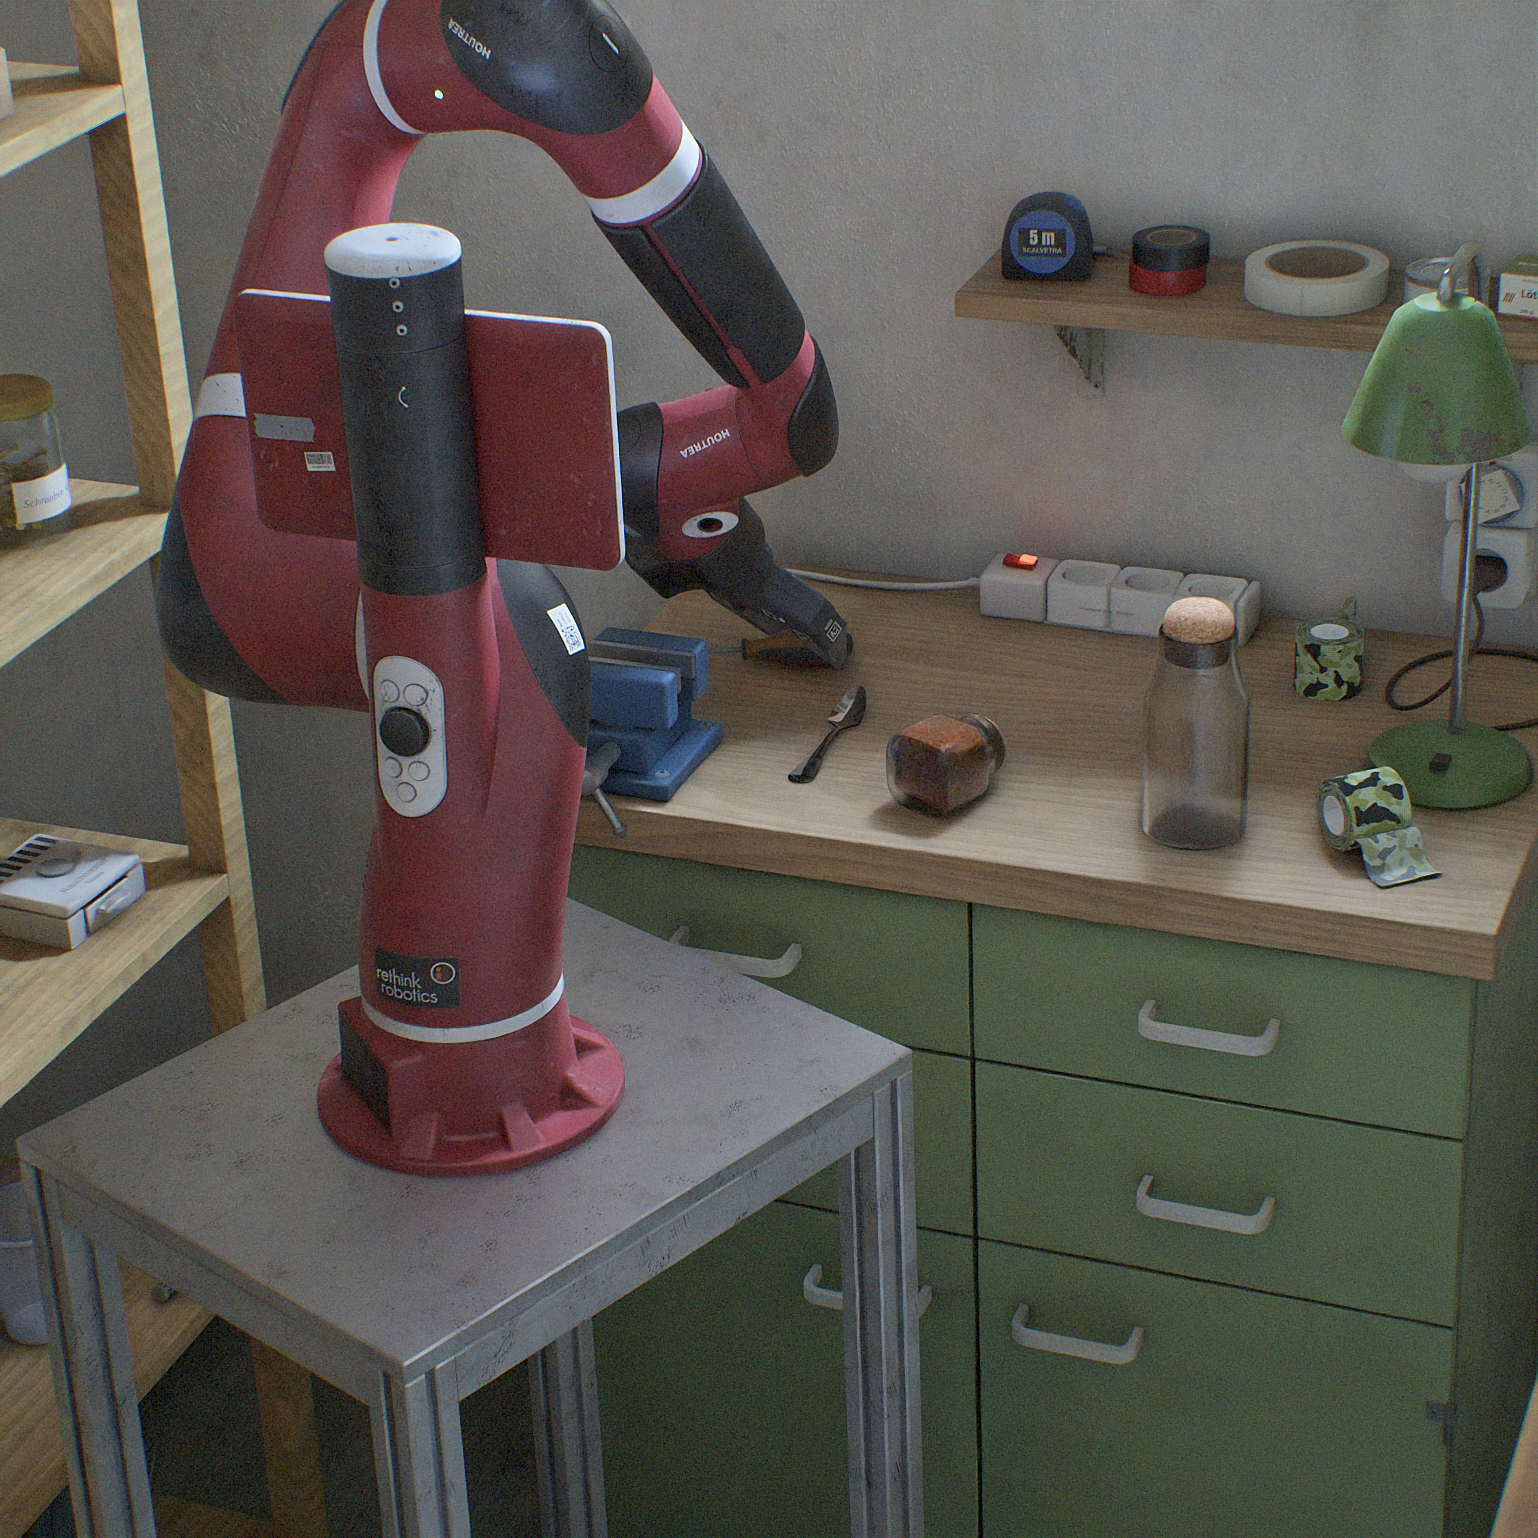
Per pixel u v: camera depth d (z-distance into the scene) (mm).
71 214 3093
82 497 2659
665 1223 2223
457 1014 2234
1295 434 2870
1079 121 2818
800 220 2948
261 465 2192
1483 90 2689
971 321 2931
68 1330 2360
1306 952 2512
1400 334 2369
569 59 2283
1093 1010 2620
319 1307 2124
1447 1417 2665
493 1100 2264
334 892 3468
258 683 2274
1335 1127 2588
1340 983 2531
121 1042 3365
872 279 2947
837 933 2674
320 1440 3396
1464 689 2670
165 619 2287
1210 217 2813
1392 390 2371
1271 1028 2553
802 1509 2956
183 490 2305
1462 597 2635
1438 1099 2545
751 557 2729
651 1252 2219
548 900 2236
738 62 2904
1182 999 2586
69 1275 2332
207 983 2834
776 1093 2324
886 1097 2362
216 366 2327
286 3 3036
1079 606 2935
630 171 2355
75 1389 2385
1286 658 2876
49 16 3024
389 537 2112
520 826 2205
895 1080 2369
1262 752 2721
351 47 2353
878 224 2923
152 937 2682
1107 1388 2777
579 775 2237
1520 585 2757
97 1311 2370
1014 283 2787
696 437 2598
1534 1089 2916
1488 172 2716
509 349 2086
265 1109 2331
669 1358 2935
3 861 2725
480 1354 2121
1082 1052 2641
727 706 2834
